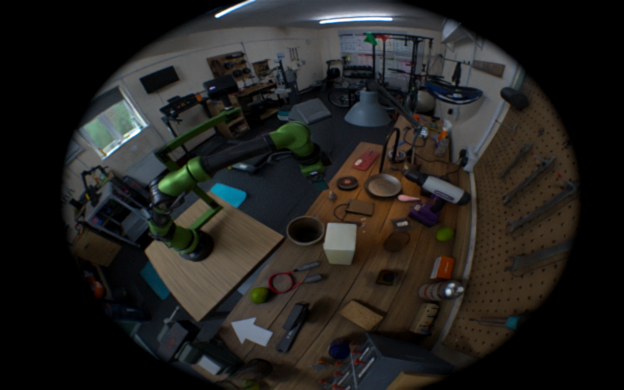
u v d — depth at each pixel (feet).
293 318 1.104
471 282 1.023
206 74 6.647
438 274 1.396
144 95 4.623
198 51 5.209
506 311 0.490
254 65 8.733
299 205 5.896
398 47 10.033
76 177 3.260
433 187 1.502
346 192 2.415
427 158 2.769
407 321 1.256
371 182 2.447
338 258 1.502
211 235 2.287
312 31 10.314
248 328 1.314
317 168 1.337
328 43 11.912
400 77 12.968
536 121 0.664
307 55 12.110
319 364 0.928
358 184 2.493
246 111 9.817
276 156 1.411
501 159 1.231
